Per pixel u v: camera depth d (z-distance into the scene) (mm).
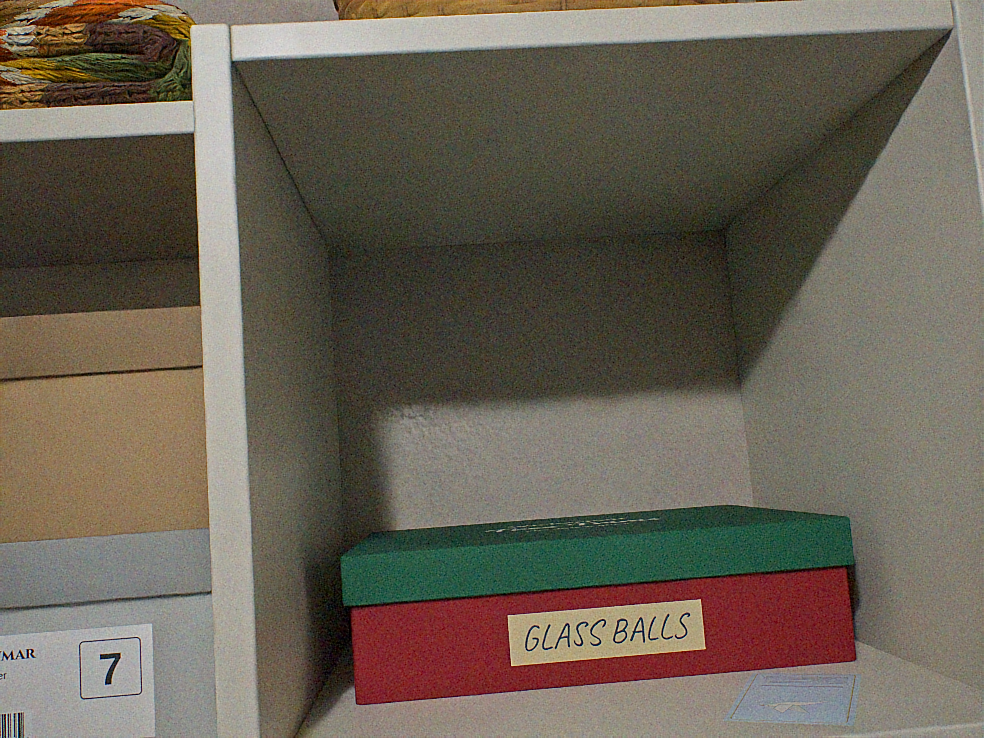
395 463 831
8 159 561
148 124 539
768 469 796
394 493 828
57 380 481
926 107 511
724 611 578
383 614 567
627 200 751
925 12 479
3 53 551
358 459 830
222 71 453
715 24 472
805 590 582
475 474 834
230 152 448
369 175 642
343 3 651
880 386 586
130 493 477
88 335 481
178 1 870
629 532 588
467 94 518
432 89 507
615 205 763
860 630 638
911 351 545
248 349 451
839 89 550
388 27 462
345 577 564
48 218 682
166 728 466
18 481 474
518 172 660
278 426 521
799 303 705
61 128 536
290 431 562
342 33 460
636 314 859
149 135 540
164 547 473
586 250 864
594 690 555
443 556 569
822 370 671
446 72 487
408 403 838
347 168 625
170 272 821
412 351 844
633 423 847
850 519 642
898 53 505
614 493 839
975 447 486
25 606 469
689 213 805
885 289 571
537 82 508
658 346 857
